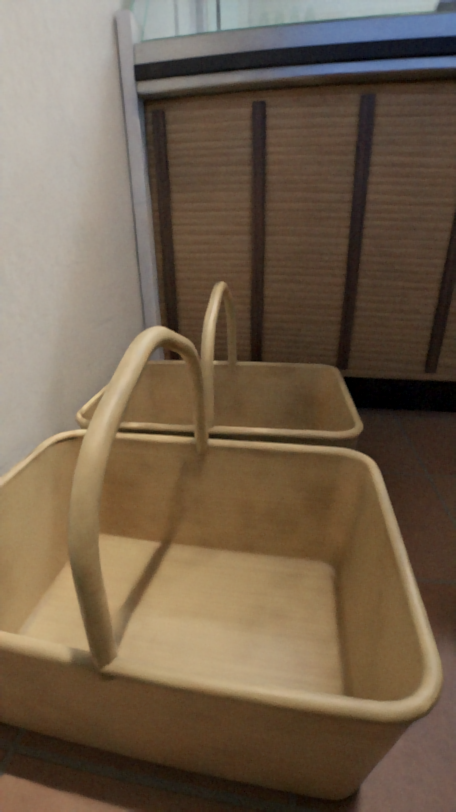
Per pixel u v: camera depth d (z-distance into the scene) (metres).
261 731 0.224
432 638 0.221
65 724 0.290
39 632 0.407
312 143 0.673
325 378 0.709
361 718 0.187
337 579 0.463
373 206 0.701
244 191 0.729
